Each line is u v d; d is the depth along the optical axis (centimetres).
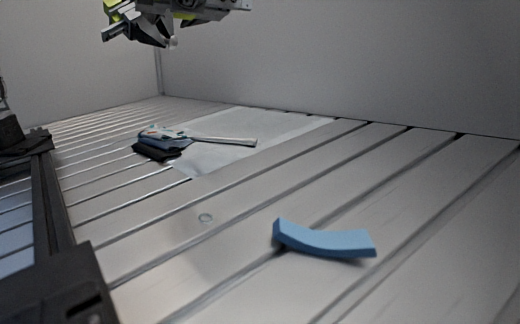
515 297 16.7
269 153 40.6
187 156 45.0
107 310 14.9
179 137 51.1
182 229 27.0
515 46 29.9
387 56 40.6
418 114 39.7
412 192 26.3
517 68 30.3
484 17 31.1
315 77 51.9
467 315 15.3
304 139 43.4
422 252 19.7
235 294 19.0
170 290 20.3
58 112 98.8
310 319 16.5
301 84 55.2
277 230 22.0
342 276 18.9
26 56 85.1
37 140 53.3
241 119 60.3
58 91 95.2
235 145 46.0
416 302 16.4
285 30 54.1
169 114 78.2
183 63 92.8
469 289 16.6
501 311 15.2
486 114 33.6
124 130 69.1
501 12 29.9
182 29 86.1
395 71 40.4
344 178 30.7
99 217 32.6
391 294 17.1
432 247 19.9
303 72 53.8
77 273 18.0
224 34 69.9
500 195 23.8
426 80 37.6
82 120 92.2
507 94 31.6
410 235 21.4
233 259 22.1
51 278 18.0
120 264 23.8
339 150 37.6
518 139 32.0
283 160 37.8
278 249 22.9
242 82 70.3
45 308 14.7
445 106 36.8
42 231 24.5
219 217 27.8
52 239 24.1
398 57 39.4
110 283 22.1
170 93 109.8
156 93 116.3
